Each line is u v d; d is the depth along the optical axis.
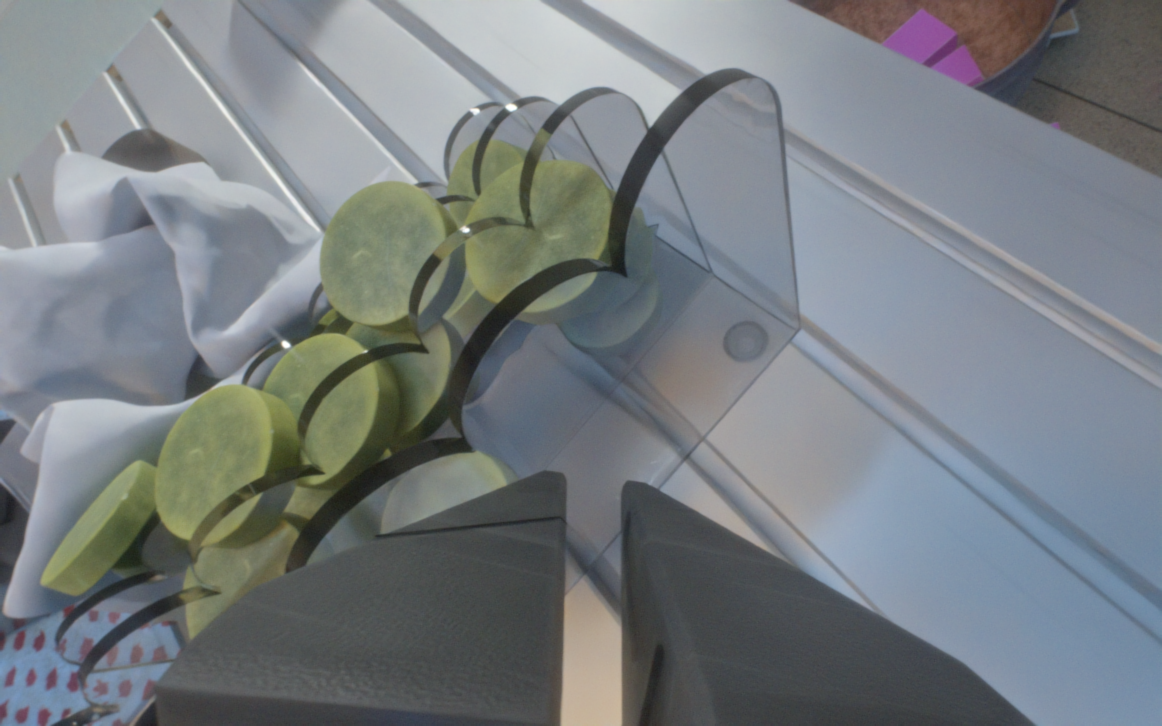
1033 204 0.190
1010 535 0.168
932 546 0.173
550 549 0.065
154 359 0.243
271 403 0.152
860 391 0.203
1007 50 0.914
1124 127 0.957
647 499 0.090
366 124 0.335
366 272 0.158
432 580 0.054
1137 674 0.150
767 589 0.062
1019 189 0.192
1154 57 0.970
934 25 0.915
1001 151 0.198
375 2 0.364
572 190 0.139
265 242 0.262
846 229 0.209
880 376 0.192
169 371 0.250
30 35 0.606
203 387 0.296
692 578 0.062
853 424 0.190
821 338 0.206
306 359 0.161
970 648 0.164
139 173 0.221
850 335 0.198
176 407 0.210
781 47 0.239
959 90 0.208
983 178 0.197
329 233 0.163
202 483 0.148
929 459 0.180
